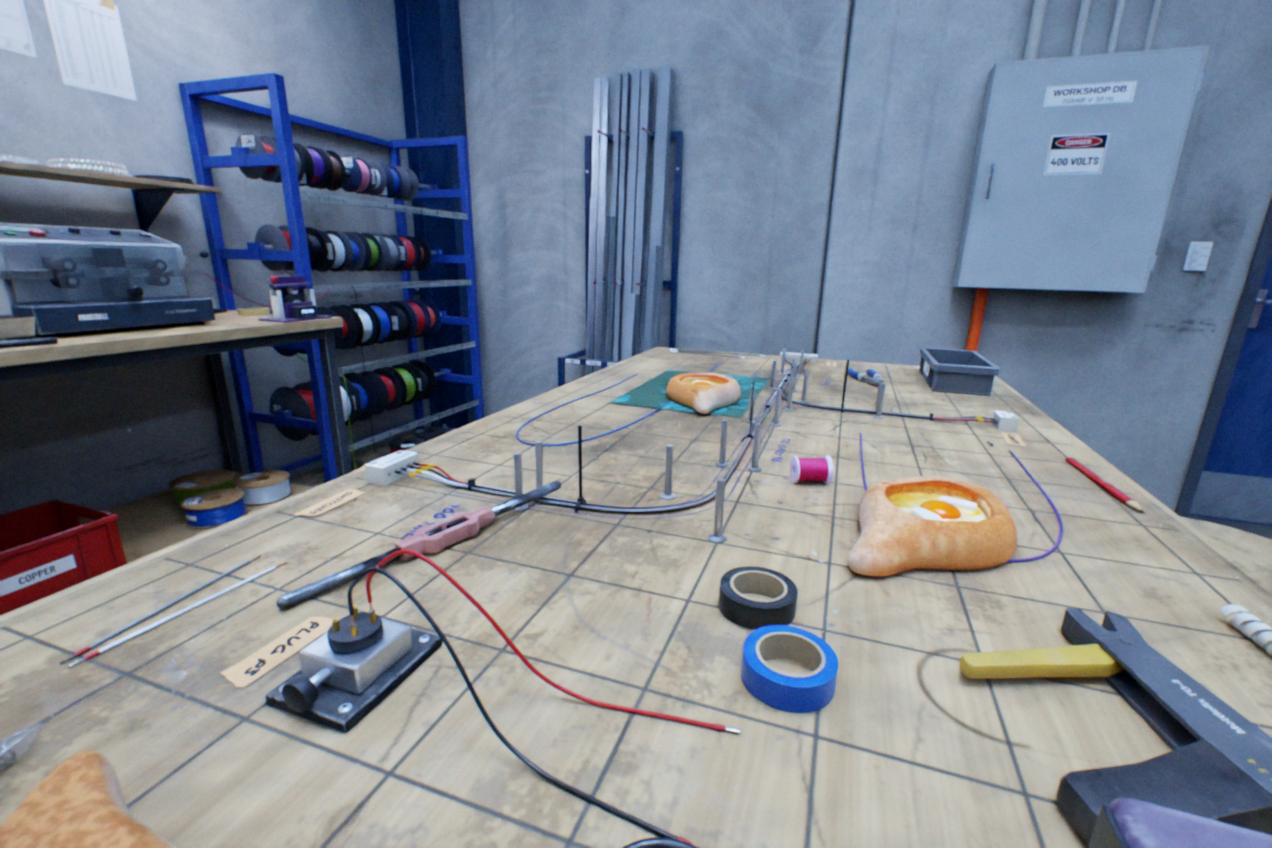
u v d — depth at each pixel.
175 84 2.183
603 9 2.920
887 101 2.614
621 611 0.420
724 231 3.000
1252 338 2.485
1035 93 2.322
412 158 3.340
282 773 0.283
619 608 0.423
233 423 2.537
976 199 2.480
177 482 2.167
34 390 1.900
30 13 1.794
